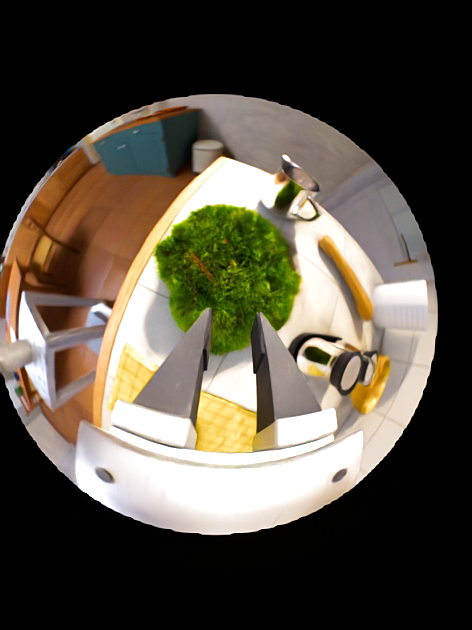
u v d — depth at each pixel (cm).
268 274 17.3
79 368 102.0
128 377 20.2
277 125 27.9
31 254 78.1
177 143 60.2
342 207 71.2
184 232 14.9
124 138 31.1
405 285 11.5
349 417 25.4
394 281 22.9
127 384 20.2
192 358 7.0
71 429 96.7
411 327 9.8
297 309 22.5
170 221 20.4
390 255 28.5
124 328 20.4
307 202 15.5
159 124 25.2
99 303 91.0
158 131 34.2
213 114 28.5
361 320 24.2
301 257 22.4
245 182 21.4
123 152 52.7
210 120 38.8
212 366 21.6
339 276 23.3
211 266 15.1
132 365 20.2
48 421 80.1
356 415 23.1
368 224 43.2
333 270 23.1
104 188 98.0
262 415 6.1
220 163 20.7
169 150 63.0
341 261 20.6
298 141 38.4
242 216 14.9
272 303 17.0
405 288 11.4
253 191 21.6
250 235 14.9
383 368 18.2
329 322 23.1
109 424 20.1
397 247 21.7
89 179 91.9
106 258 103.4
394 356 18.3
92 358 103.7
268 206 20.0
